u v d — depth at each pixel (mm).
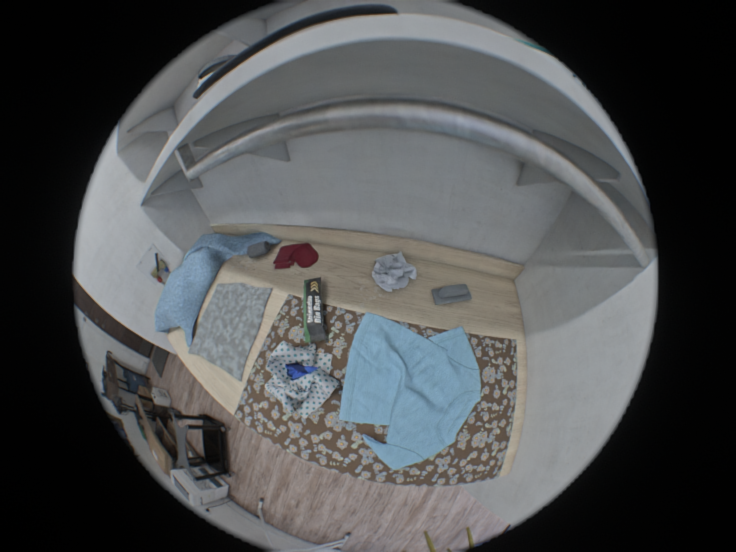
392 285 472
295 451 223
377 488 544
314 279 481
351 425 272
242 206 566
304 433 256
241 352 366
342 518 322
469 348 353
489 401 265
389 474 191
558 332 219
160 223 396
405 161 323
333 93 175
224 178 452
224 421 779
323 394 303
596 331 102
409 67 65
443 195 362
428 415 264
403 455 218
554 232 269
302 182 433
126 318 221
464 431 234
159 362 944
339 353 376
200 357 345
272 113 231
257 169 412
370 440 247
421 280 490
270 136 94
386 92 191
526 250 377
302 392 287
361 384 328
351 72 81
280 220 588
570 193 180
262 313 440
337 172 388
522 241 362
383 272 490
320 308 408
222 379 316
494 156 236
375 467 205
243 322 424
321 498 463
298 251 576
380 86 145
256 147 106
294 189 459
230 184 475
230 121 138
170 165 146
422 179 347
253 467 559
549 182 147
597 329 101
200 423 685
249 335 398
